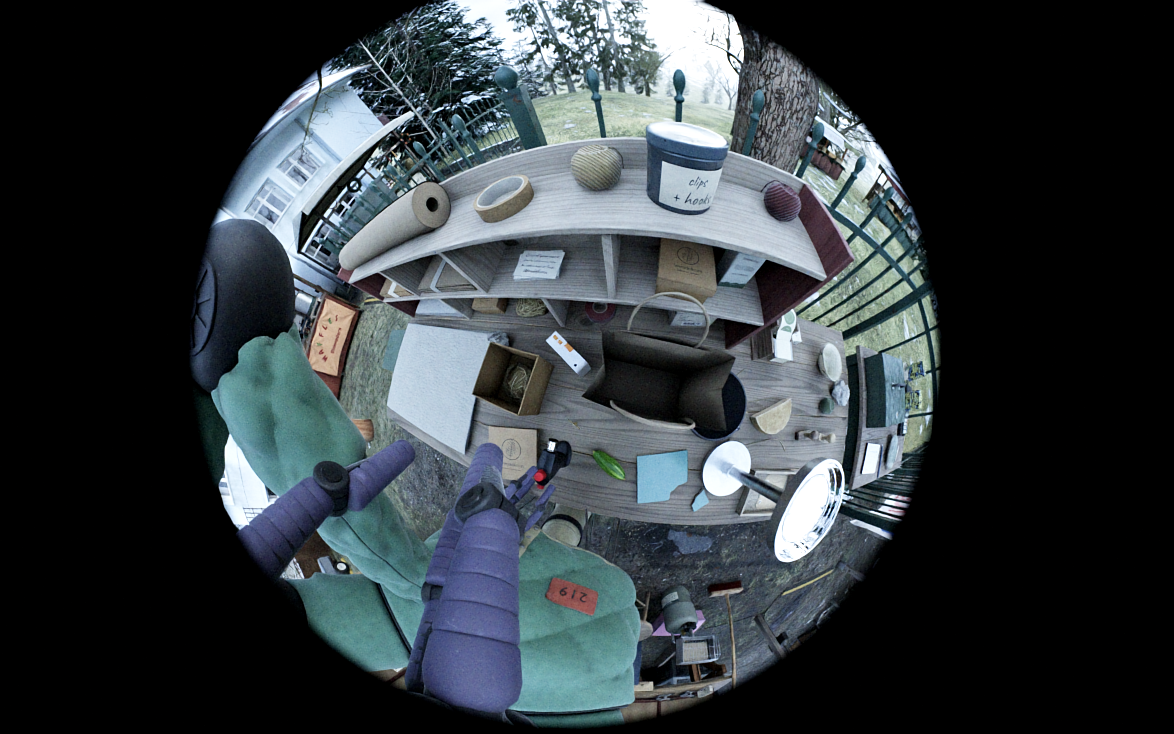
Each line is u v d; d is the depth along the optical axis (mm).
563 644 65
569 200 218
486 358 464
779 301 218
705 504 336
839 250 75
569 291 377
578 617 105
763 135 381
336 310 2121
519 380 511
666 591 736
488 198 252
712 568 720
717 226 160
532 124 303
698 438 396
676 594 650
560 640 70
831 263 94
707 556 778
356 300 2999
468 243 252
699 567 760
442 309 670
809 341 345
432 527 1319
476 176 257
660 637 509
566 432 480
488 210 219
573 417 486
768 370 379
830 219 73
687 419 209
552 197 228
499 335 540
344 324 2319
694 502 346
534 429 480
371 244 283
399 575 64
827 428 259
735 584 548
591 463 446
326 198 1696
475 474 58
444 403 571
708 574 707
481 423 543
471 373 571
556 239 413
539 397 488
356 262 347
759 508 282
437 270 462
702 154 98
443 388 587
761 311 272
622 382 476
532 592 132
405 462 68
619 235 336
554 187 235
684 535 897
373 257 349
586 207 207
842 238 65
